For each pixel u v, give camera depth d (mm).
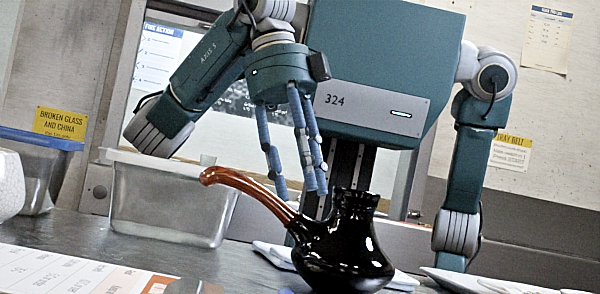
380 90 1526
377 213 3615
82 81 3213
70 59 3204
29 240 830
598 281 3003
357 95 1525
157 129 1339
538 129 3566
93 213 2678
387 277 866
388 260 882
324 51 1518
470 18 3502
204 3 3126
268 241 2779
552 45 3570
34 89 3181
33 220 1004
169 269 828
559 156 3585
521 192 3555
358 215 879
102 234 1005
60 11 3195
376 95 1527
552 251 3471
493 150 3526
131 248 930
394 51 1530
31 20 3175
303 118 1129
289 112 5240
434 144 3480
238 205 2758
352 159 1729
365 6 1526
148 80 5075
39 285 589
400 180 3532
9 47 4926
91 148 3223
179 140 1344
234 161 5182
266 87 1142
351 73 1522
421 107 1535
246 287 813
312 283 873
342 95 1523
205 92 1276
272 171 1162
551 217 3559
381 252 882
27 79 3175
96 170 2672
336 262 844
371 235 882
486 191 3503
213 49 1244
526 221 3538
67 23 3200
